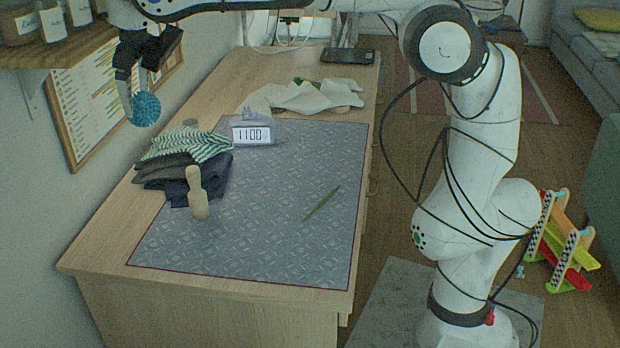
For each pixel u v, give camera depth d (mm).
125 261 1009
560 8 3732
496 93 688
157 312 1044
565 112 3227
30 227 935
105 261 1008
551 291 1873
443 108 3249
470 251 788
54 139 996
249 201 1182
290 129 1478
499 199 796
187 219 1124
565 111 3240
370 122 1515
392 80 3653
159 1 604
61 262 1002
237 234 1080
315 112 1545
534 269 1998
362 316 1073
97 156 1173
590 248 2094
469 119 705
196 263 1004
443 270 888
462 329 918
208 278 971
